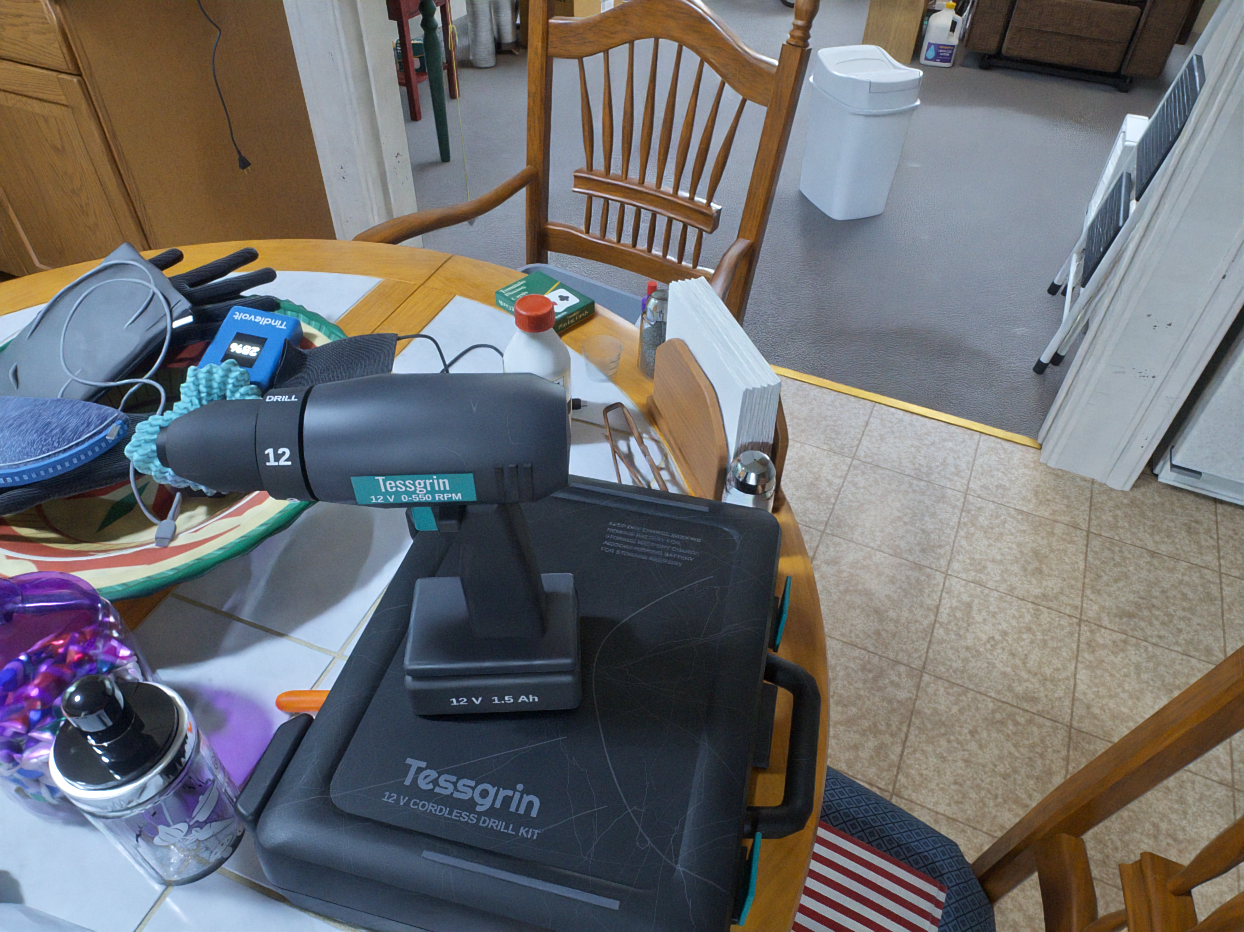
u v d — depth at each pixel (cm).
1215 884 121.7
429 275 97.6
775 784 53.1
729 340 65.4
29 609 53.4
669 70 374.5
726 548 56.3
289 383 71.9
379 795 43.5
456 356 85.5
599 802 43.4
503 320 91.0
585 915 39.2
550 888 39.9
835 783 82.0
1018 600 159.7
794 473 184.5
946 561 166.6
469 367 84.7
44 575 56.3
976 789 132.1
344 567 65.5
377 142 221.9
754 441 65.1
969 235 266.0
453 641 44.9
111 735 40.6
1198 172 140.3
